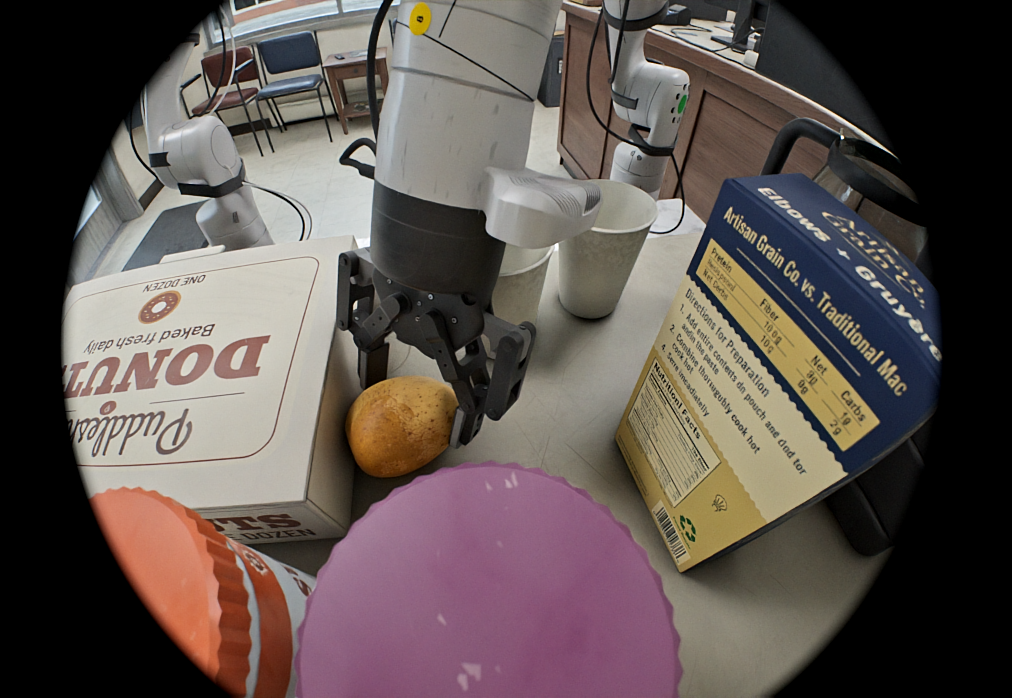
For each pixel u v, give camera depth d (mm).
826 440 115
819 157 773
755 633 206
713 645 204
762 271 130
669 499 225
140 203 2409
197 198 2503
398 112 156
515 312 296
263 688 92
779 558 234
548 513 98
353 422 250
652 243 463
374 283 238
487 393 239
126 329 282
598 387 328
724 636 207
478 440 298
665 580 231
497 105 153
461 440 261
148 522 94
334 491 239
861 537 217
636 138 588
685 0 1467
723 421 164
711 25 1445
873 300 94
